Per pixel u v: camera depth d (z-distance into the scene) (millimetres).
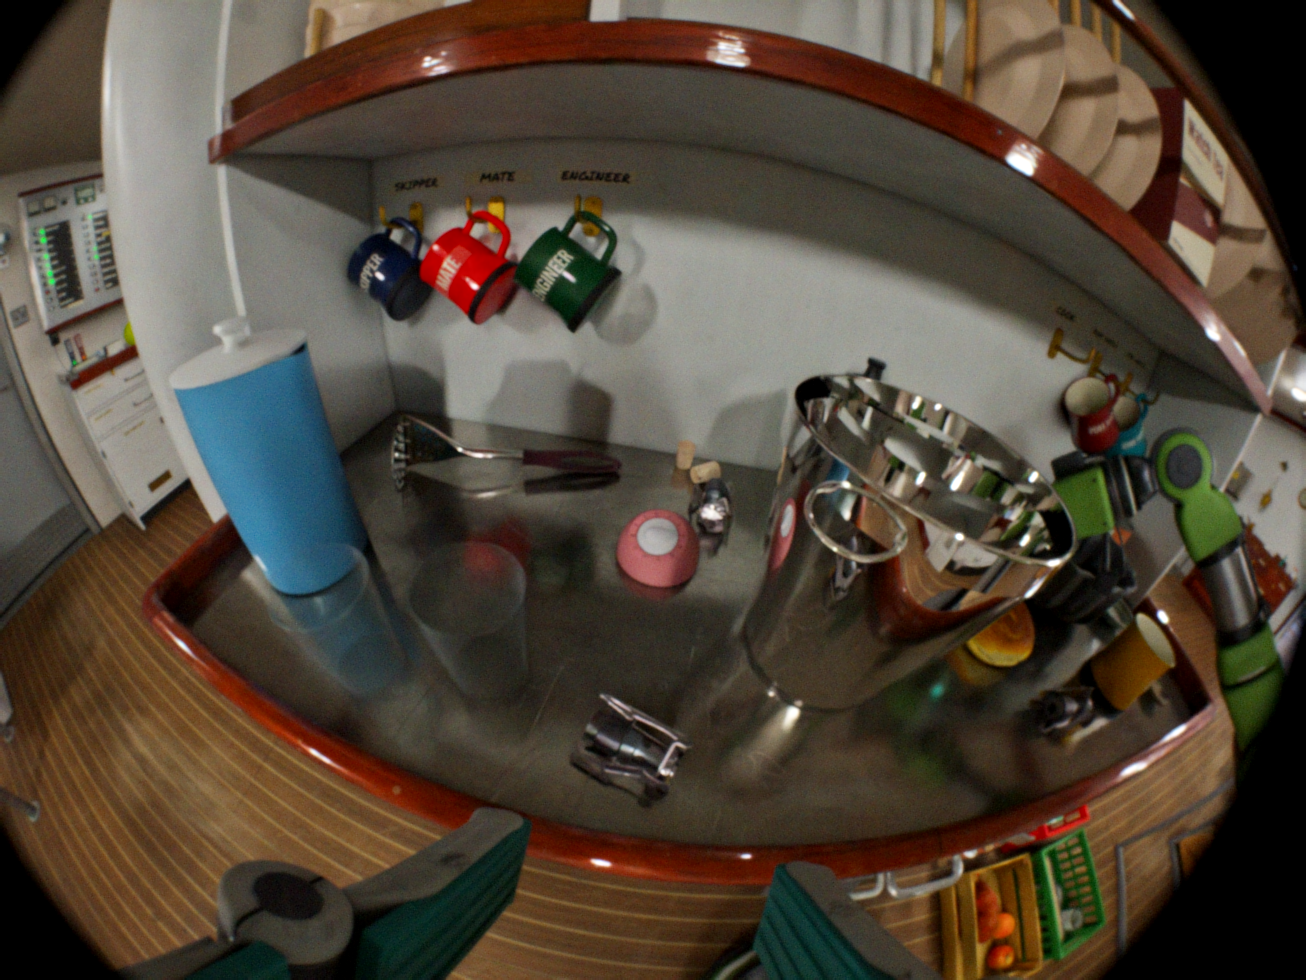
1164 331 177
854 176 309
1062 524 141
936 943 327
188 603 244
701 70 151
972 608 130
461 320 505
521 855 60
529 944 470
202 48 127
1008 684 238
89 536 1022
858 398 288
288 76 159
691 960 446
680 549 351
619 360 500
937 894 449
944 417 256
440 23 144
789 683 250
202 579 268
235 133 177
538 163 380
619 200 392
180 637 188
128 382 1045
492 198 407
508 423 583
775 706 256
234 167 214
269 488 234
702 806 194
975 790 165
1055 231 176
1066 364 340
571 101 236
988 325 359
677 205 385
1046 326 328
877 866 125
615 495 468
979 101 154
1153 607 230
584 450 495
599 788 204
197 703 717
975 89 152
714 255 408
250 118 171
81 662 563
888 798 181
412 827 665
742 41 132
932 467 271
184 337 261
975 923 285
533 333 500
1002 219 228
